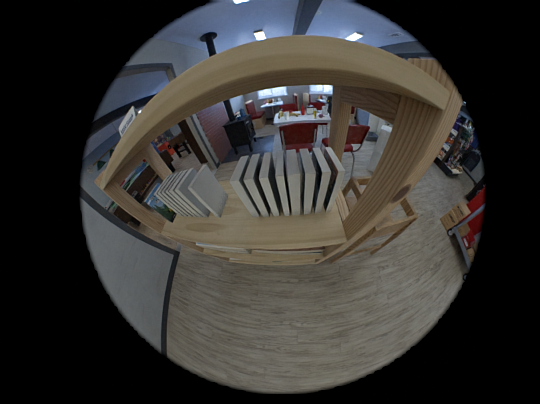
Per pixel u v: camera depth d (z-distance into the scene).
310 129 1.043
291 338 0.484
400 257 0.731
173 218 0.403
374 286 0.650
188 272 0.909
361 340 0.336
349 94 0.173
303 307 0.676
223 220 0.381
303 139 1.166
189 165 2.738
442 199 0.912
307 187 0.261
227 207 0.419
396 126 0.092
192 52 0.803
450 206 0.763
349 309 0.580
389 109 0.093
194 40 0.587
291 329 0.546
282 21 0.690
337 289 0.732
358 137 1.041
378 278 0.686
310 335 0.485
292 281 0.850
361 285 0.697
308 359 0.313
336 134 0.299
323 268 0.887
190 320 0.522
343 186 1.493
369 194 0.183
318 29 0.898
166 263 0.820
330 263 0.887
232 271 0.945
